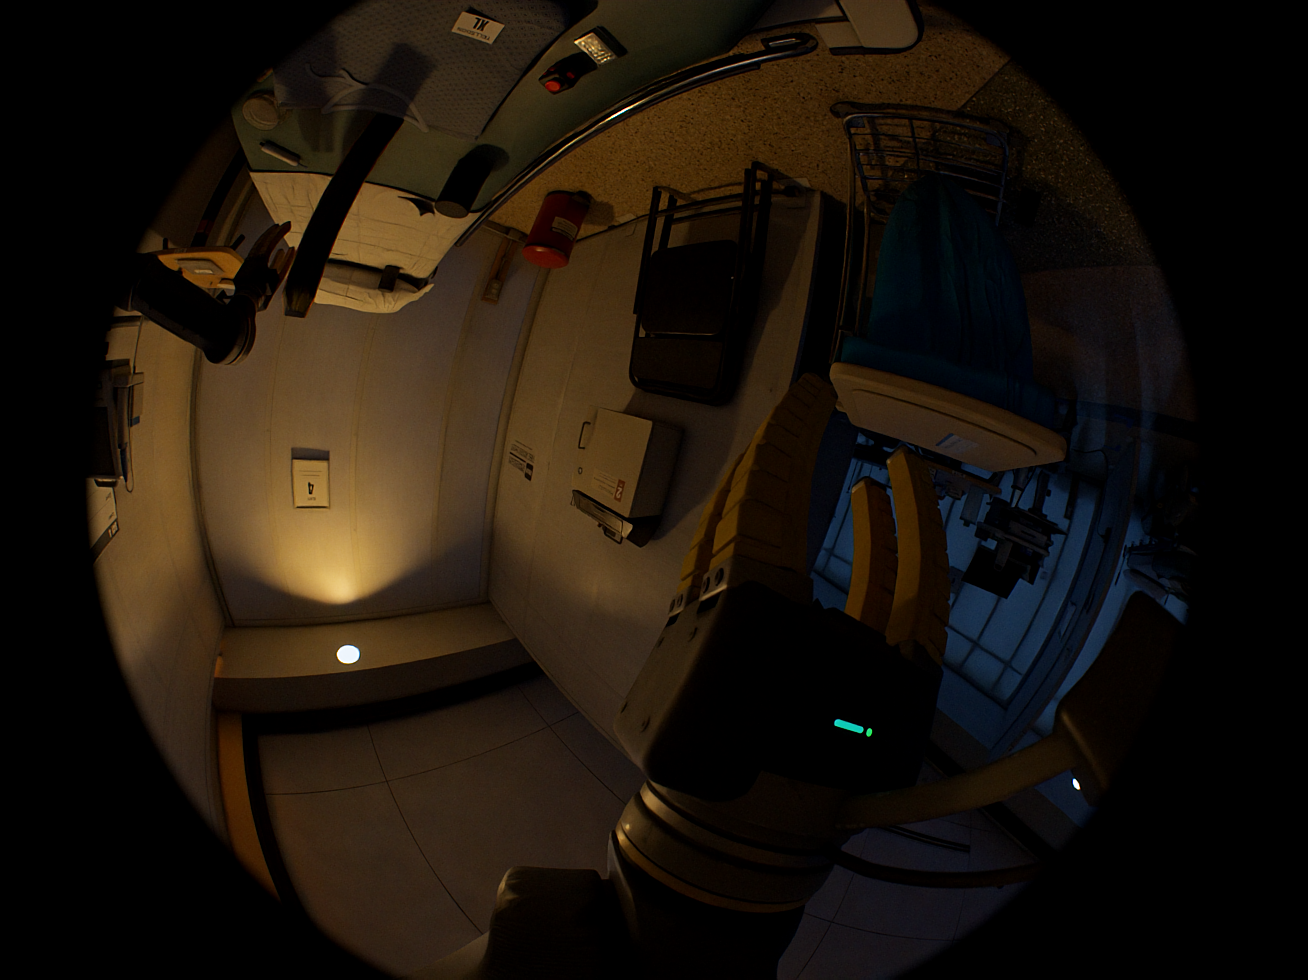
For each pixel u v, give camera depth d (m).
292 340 0.877
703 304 1.001
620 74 0.153
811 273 0.831
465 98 0.149
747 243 0.839
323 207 0.166
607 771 1.634
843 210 0.802
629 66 0.140
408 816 0.767
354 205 0.347
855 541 0.140
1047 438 0.207
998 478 1.482
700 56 0.119
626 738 0.061
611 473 1.142
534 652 1.886
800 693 0.055
